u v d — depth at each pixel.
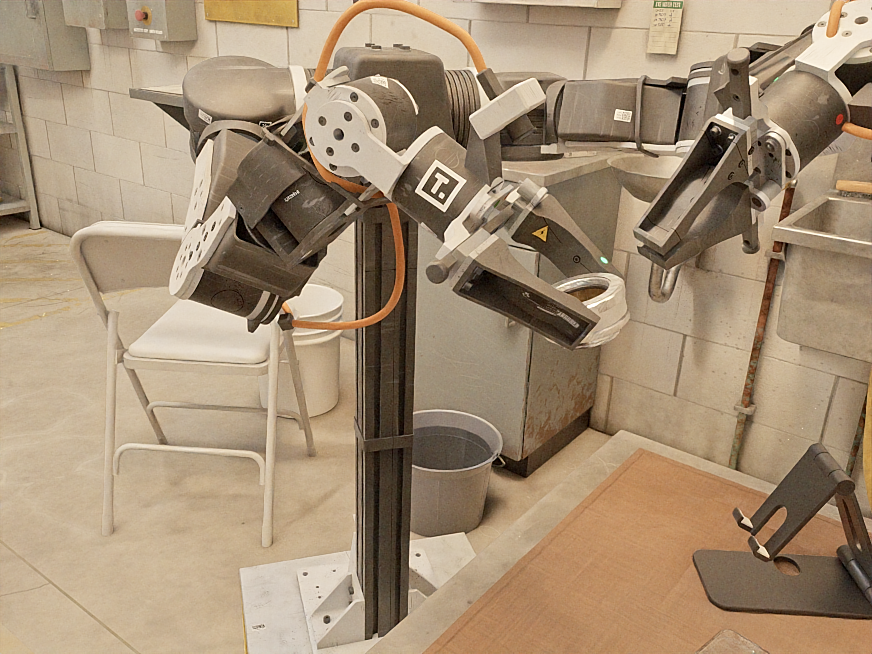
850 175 1.929
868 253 1.536
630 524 0.686
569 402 2.413
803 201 2.021
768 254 2.067
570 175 2.019
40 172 4.344
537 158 0.864
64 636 1.721
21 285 3.654
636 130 0.789
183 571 1.918
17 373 2.846
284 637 1.101
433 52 2.571
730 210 0.534
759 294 2.155
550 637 0.563
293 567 1.233
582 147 0.840
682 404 2.389
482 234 0.482
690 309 2.287
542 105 0.847
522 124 0.476
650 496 0.726
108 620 1.766
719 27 2.026
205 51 3.243
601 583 0.616
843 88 0.515
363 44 2.737
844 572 0.632
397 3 0.474
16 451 2.380
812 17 1.896
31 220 4.446
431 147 0.497
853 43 0.514
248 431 2.526
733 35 2.011
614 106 0.796
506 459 2.357
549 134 0.842
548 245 0.550
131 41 3.522
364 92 0.493
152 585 1.871
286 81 0.791
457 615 0.581
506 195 0.516
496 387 2.210
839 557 0.644
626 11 2.156
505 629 0.568
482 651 0.549
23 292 3.574
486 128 0.474
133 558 1.956
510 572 0.624
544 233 0.546
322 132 0.504
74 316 3.341
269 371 1.980
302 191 0.554
